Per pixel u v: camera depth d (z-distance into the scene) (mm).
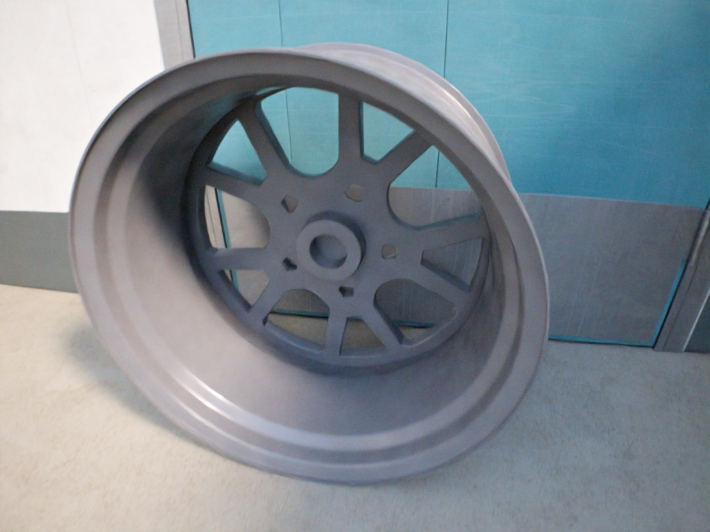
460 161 409
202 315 714
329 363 822
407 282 901
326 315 986
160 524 571
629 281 811
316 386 747
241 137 807
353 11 667
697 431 687
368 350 809
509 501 601
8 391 785
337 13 673
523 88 680
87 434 704
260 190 666
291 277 738
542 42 641
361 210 650
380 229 660
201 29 718
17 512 566
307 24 689
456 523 576
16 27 764
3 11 749
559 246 803
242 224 902
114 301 571
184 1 698
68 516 570
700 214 719
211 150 649
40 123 867
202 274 764
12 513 563
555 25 625
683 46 599
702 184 695
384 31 675
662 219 739
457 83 695
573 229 781
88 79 800
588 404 758
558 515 577
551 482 625
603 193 739
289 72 365
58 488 609
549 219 780
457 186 782
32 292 1113
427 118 360
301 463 642
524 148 727
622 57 627
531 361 461
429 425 600
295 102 757
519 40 646
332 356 811
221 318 747
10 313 1024
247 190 671
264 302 777
